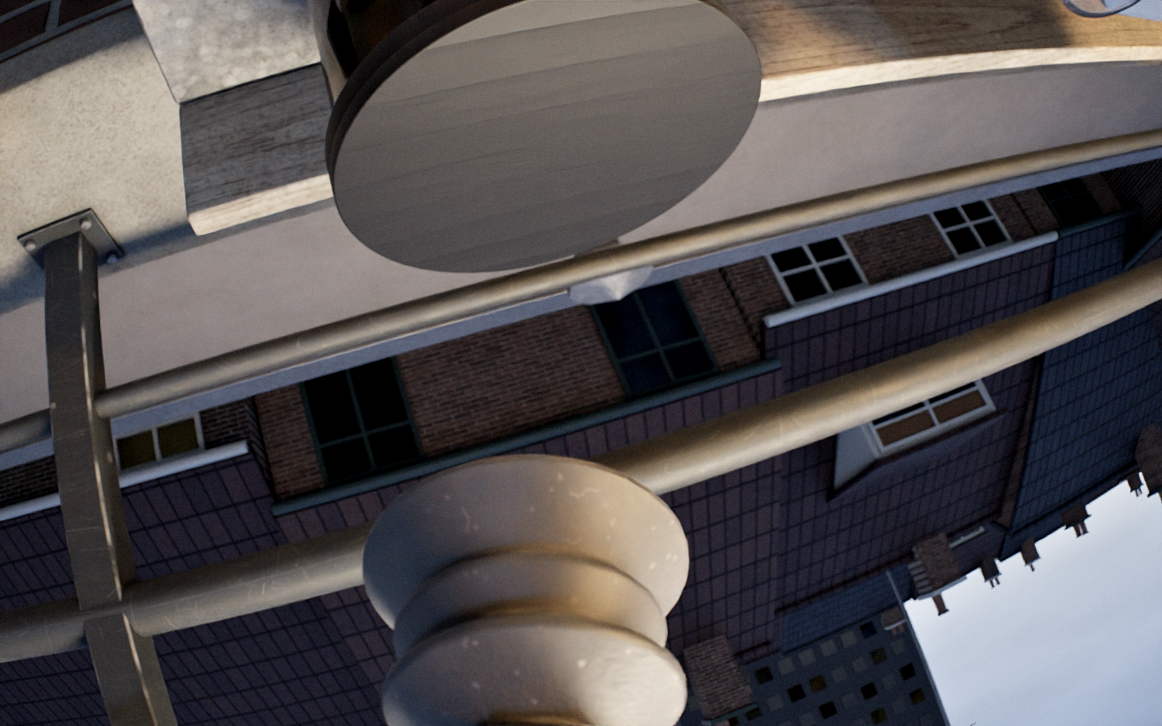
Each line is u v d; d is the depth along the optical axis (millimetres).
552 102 270
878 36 482
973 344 610
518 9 225
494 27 228
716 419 578
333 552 513
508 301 623
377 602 61
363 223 296
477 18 223
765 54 464
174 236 677
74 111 497
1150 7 372
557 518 55
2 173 511
